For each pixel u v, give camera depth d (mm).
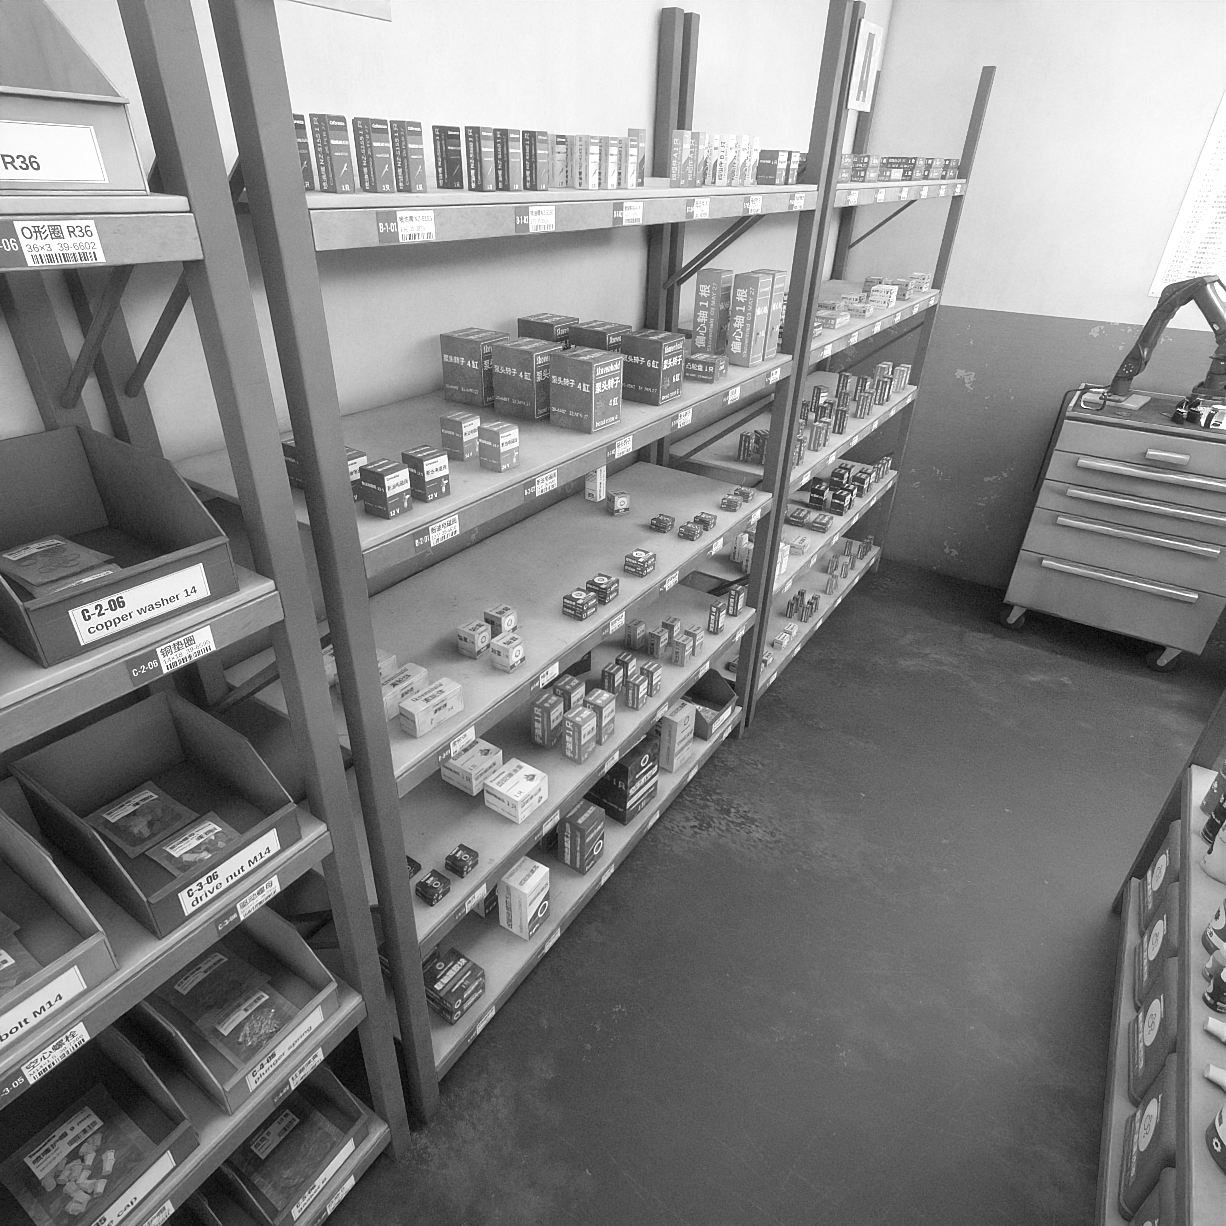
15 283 939
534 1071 1677
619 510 2020
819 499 3069
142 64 651
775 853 2220
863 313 2501
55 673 715
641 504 2096
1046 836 2317
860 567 3510
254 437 802
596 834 1937
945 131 3075
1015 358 3253
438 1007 1618
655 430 1508
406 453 1070
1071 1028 1808
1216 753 1792
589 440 1352
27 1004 801
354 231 829
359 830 1562
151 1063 1165
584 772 1727
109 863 895
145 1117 1099
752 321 1818
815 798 2418
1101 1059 1749
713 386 1703
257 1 687
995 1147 1586
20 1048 803
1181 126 2717
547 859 1995
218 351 758
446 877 1433
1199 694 2979
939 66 3006
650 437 1499
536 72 1592
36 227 603
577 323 1674
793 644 2928
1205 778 1785
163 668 795
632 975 1877
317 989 1263
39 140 595
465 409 1489
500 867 1512
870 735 2695
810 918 2035
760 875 2150
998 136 2993
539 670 1420
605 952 1928
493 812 1614
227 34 693
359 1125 1387
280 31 1155
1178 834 1823
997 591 3649
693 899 2073
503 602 1612
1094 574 2983
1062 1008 1849
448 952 1679
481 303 1651
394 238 873
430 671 1390
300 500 1079
